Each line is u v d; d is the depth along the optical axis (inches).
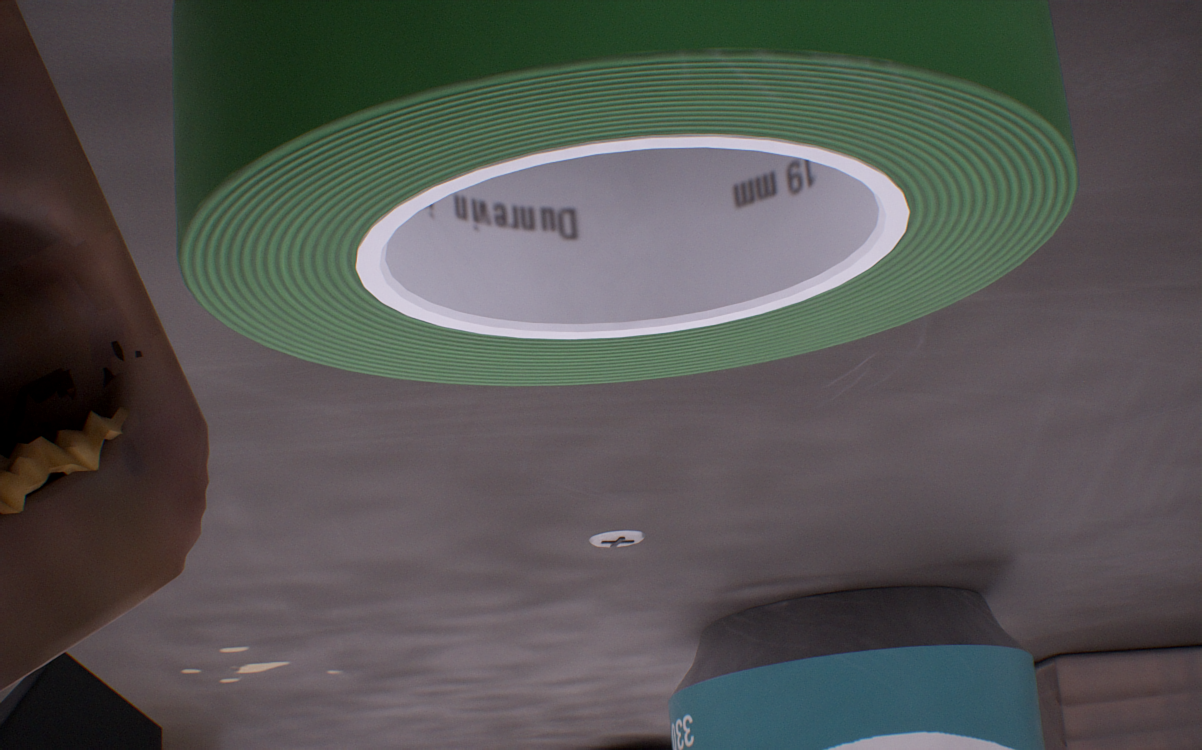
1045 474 12.32
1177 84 7.29
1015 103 5.36
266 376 9.40
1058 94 5.67
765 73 5.06
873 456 11.58
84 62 6.43
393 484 11.25
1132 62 7.09
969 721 14.45
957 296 6.69
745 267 6.66
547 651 15.99
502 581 13.63
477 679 16.85
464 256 6.57
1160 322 9.81
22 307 3.89
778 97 5.20
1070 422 11.31
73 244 3.78
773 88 5.15
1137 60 7.08
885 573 14.47
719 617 15.36
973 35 5.29
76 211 3.78
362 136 5.19
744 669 14.72
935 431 11.22
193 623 14.05
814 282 6.49
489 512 11.97
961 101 5.30
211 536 11.94
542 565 13.31
